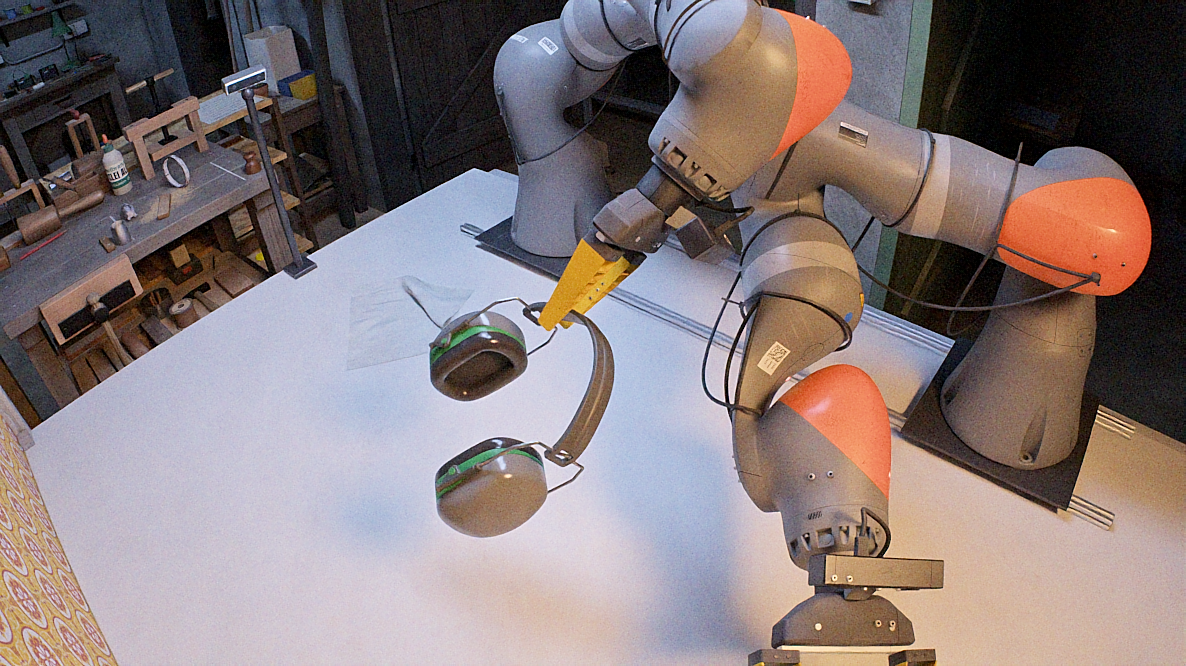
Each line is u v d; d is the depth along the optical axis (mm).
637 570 904
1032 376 884
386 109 2936
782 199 873
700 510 974
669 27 635
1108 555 831
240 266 2000
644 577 895
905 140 807
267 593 888
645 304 1316
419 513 994
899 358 1189
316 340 1326
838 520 618
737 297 1352
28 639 533
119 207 1597
